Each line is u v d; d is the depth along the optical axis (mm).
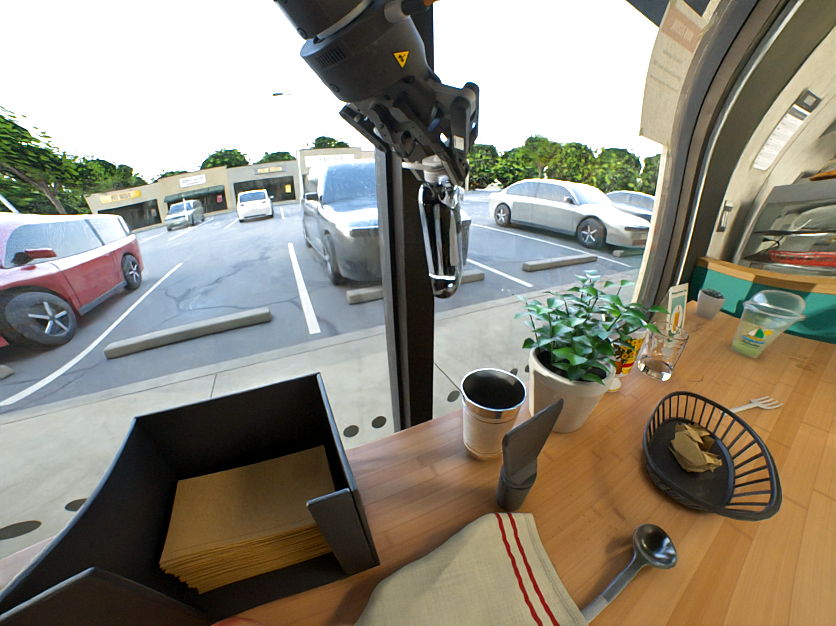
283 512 220
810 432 328
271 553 211
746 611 182
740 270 765
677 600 186
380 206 415
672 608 182
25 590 114
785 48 584
